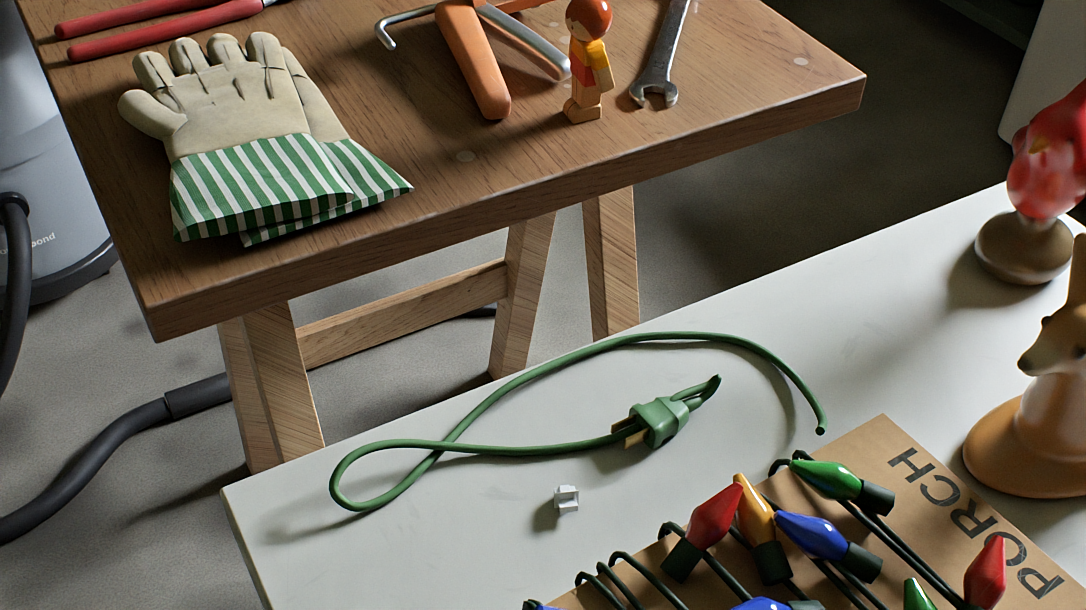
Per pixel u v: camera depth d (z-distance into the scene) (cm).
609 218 114.7
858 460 56.9
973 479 59.4
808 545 50.5
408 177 78.8
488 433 61.3
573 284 181.1
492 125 83.8
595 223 115.2
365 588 53.9
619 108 85.9
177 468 151.8
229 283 70.6
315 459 59.7
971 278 71.6
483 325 173.6
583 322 174.4
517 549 55.7
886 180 203.7
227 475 151.0
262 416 137.4
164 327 70.2
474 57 85.9
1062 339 52.5
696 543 50.7
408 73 89.2
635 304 121.8
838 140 213.1
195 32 93.6
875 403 63.4
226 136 76.4
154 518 145.6
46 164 157.7
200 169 73.6
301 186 72.4
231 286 70.8
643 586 51.2
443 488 58.4
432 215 75.8
